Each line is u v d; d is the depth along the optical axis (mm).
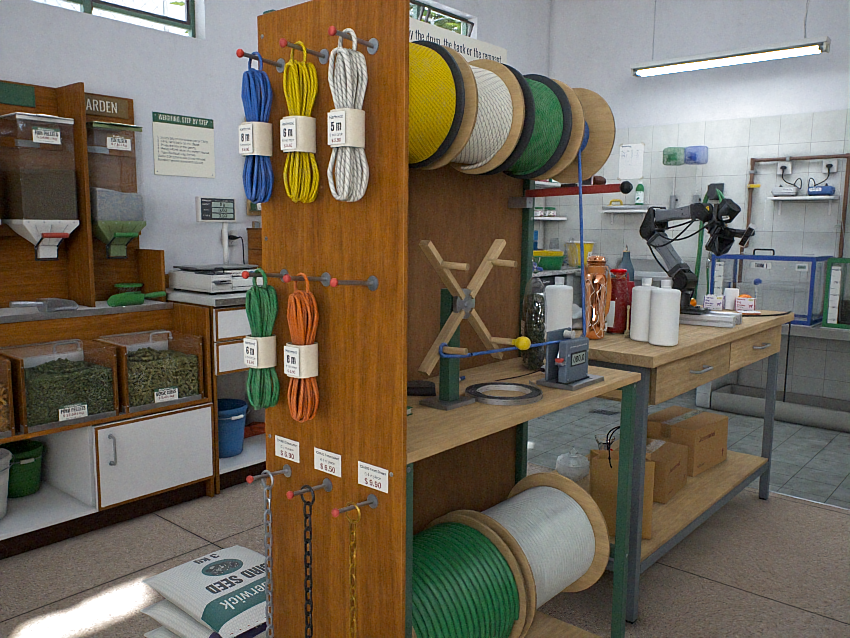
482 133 1507
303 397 1290
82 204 3101
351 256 1274
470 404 1593
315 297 1347
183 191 3698
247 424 4067
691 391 5469
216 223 3860
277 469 1473
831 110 4829
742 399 4790
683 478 2901
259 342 1345
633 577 2248
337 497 1359
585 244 5817
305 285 1362
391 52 1169
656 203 5645
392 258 1210
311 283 1351
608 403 5070
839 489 3453
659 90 5562
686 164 5467
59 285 3246
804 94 4923
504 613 1619
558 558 1842
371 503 1290
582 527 1954
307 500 1419
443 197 1838
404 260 1196
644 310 2341
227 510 3129
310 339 1281
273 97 1372
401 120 1169
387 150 1195
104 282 3399
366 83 1150
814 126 4890
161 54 3542
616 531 2015
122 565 2623
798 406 4572
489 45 1877
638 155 5703
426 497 1900
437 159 1451
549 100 1674
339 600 1383
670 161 5371
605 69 5830
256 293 1341
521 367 2014
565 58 6050
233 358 3288
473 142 1507
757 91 5112
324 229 1313
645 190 5693
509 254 2086
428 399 1593
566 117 1706
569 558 1879
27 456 2955
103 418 2861
